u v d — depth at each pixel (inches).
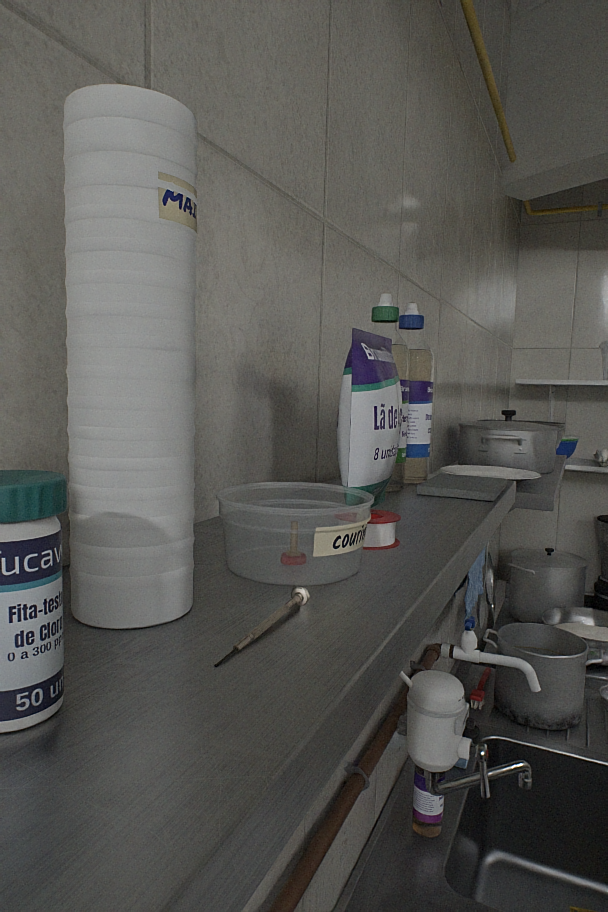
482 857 64.14
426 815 48.99
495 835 64.86
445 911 42.34
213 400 21.37
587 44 69.00
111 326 10.80
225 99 20.70
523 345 103.84
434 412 53.27
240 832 6.53
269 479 25.68
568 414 101.91
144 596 11.47
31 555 7.86
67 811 6.56
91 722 8.30
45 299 14.49
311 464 29.60
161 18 17.48
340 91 29.52
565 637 72.12
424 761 41.11
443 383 55.78
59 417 15.13
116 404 10.93
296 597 12.81
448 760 40.94
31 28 13.60
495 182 74.74
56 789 6.91
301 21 25.32
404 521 21.78
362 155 32.84
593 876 61.12
